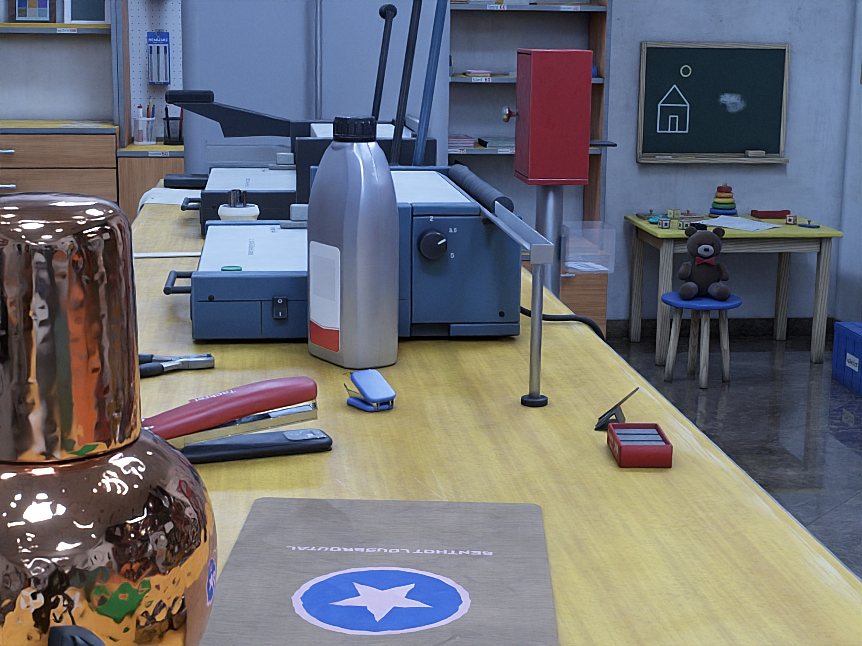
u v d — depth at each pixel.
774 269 5.814
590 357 1.440
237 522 0.952
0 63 5.305
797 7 5.607
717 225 5.348
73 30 5.199
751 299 5.829
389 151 2.192
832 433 4.442
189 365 1.365
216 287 1.460
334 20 3.206
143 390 1.290
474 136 5.557
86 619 0.562
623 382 1.340
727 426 4.507
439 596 0.830
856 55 5.625
